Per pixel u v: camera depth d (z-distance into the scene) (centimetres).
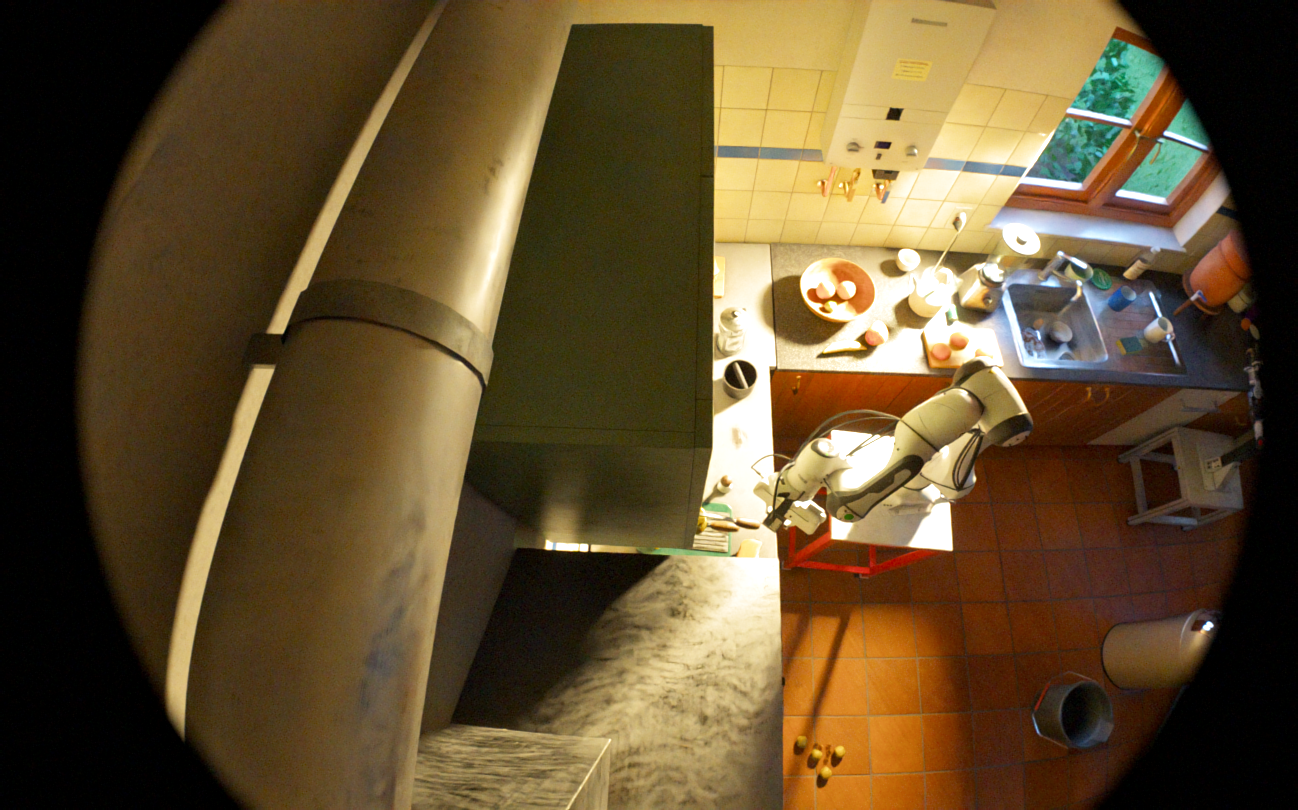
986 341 196.9
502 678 70.9
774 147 177.5
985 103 154.0
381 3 43.3
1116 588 239.9
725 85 156.8
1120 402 212.1
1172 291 210.8
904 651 232.2
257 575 20.6
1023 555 249.4
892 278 212.4
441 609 63.3
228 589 20.4
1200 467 217.6
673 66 79.6
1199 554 244.0
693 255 62.9
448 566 65.4
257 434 24.2
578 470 61.2
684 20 138.5
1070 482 264.9
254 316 32.8
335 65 38.4
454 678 66.7
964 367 115.6
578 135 72.6
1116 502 259.4
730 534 164.9
